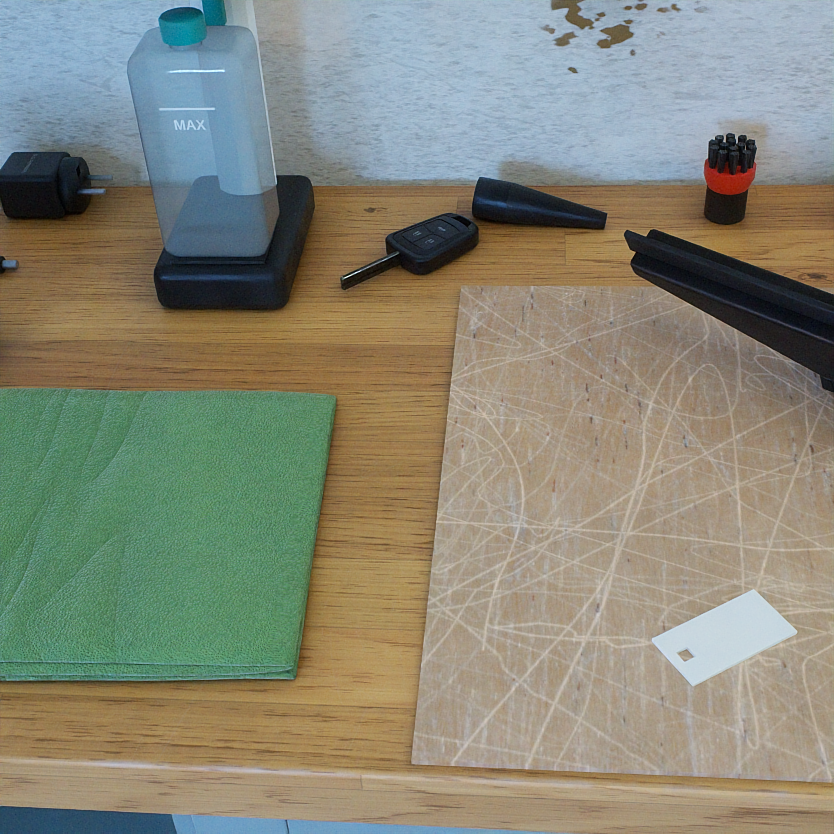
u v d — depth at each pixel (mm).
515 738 496
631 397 658
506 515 594
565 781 484
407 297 745
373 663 533
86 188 847
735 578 556
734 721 497
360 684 524
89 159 876
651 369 675
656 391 660
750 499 594
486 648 532
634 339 697
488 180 796
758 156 831
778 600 545
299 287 759
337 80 822
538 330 708
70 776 508
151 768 500
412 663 531
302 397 662
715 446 624
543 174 853
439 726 503
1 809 961
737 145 767
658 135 827
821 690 507
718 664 517
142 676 526
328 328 725
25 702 526
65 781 511
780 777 477
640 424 640
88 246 809
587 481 609
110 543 584
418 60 808
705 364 676
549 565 568
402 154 853
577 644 531
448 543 582
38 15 811
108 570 568
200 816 556
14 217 843
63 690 530
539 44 794
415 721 505
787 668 516
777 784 477
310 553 575
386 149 851
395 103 829
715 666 516
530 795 489
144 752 503
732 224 790
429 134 841
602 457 622
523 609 548
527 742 495
